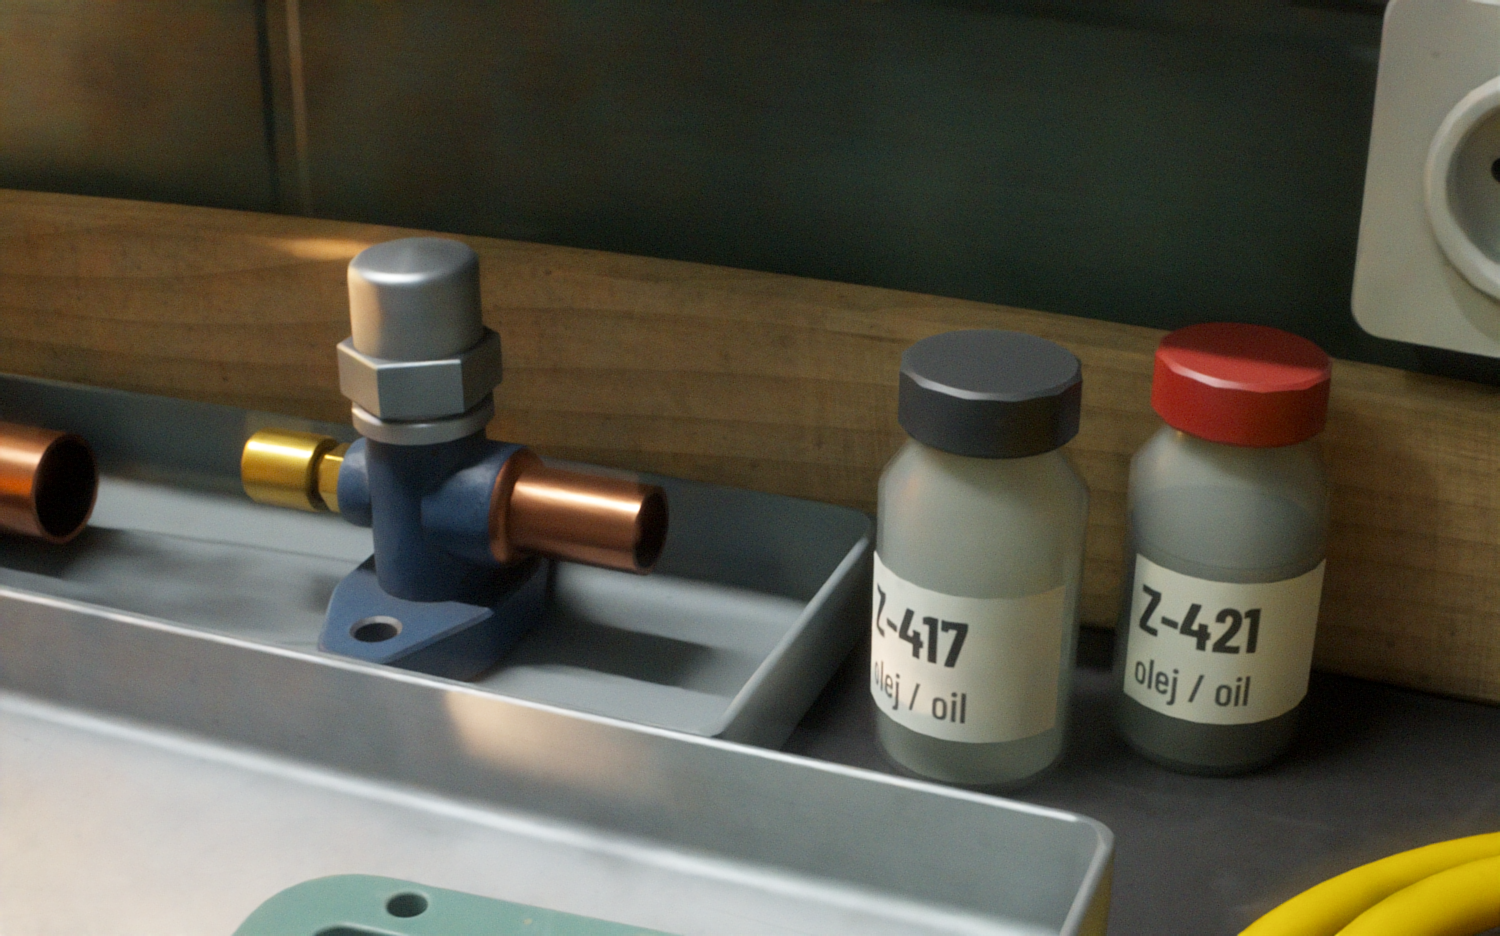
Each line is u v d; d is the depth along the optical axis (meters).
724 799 0.389
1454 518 0.443
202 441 0.530
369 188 0.519
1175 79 0.442
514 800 0.406
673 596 0.488
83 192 0.548
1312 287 0.456
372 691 0.404
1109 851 0.359
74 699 0.434
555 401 0.501
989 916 0.382
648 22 0.473
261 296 0.513
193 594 0.483
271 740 0.420
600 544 0.433
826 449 0.484
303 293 0.508
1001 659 0.408
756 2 0.463
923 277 0.485
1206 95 0.442
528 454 0.443
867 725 0.448
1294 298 0.458
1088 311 0.476
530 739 0.397
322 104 0.511
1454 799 0.431
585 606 0.483
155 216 0.517
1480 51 0.387
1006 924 0.382
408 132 0.508
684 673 0.458
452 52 0.493
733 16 0.466
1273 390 0.392
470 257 0.423
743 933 0.380
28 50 0.530
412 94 0.502
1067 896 0.375
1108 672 0.470
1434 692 0.465
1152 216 0.460
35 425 0.546
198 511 0.521
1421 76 0.393
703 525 0.494
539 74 0.489
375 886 0.373
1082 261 0.470
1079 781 0.432
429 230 0.520
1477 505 0.440
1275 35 0.430
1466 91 0.392
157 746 0.427
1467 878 0.373
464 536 0.438
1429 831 0.420
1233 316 0.465
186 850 0.395
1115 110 0.450
